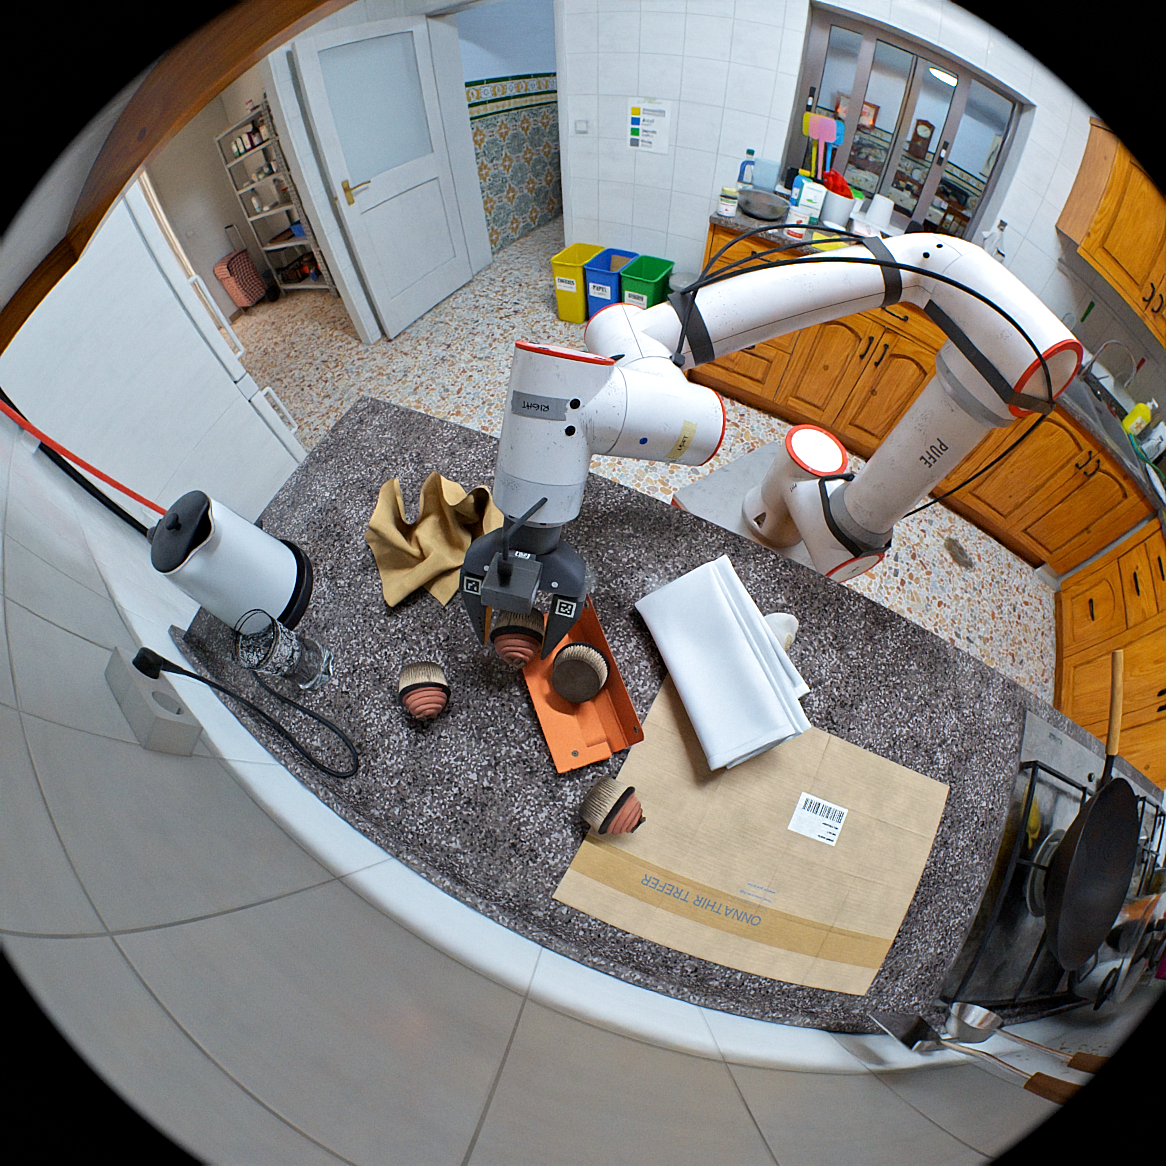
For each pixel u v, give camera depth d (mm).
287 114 733
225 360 970
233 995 101
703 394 348
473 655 539
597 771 484
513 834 454
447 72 1095
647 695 519
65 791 108
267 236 2392
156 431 841
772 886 419
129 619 413
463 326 2216
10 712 89
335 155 1073
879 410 1501
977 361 269
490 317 2244
